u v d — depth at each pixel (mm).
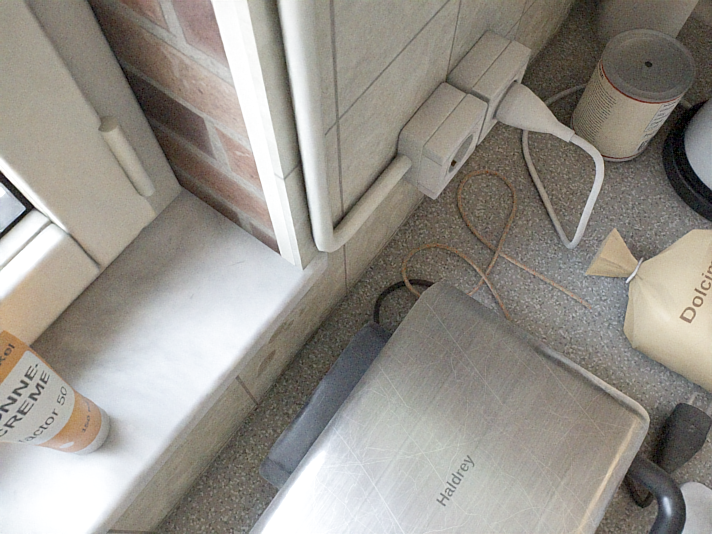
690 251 620
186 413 478
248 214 497
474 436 520
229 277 523
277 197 425
